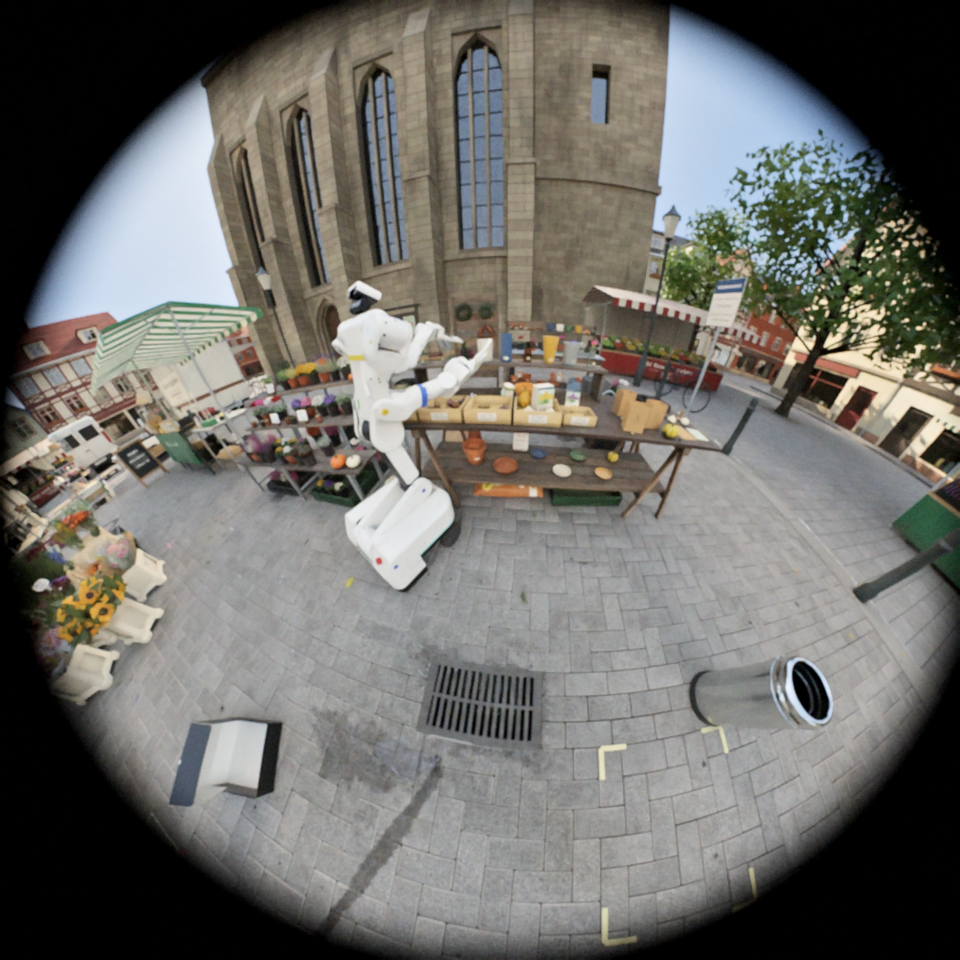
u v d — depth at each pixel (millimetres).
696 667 660
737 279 1575
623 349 5338
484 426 1088
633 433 1017
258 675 580
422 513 1110
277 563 1131
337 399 1403
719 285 1888
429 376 5438
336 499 1605
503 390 1340
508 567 1242
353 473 1288
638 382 4806
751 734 349
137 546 790
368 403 737
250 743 341
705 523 1392
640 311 6174
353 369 701
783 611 713
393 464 970
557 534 1428
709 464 2071
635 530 1407
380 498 1106
